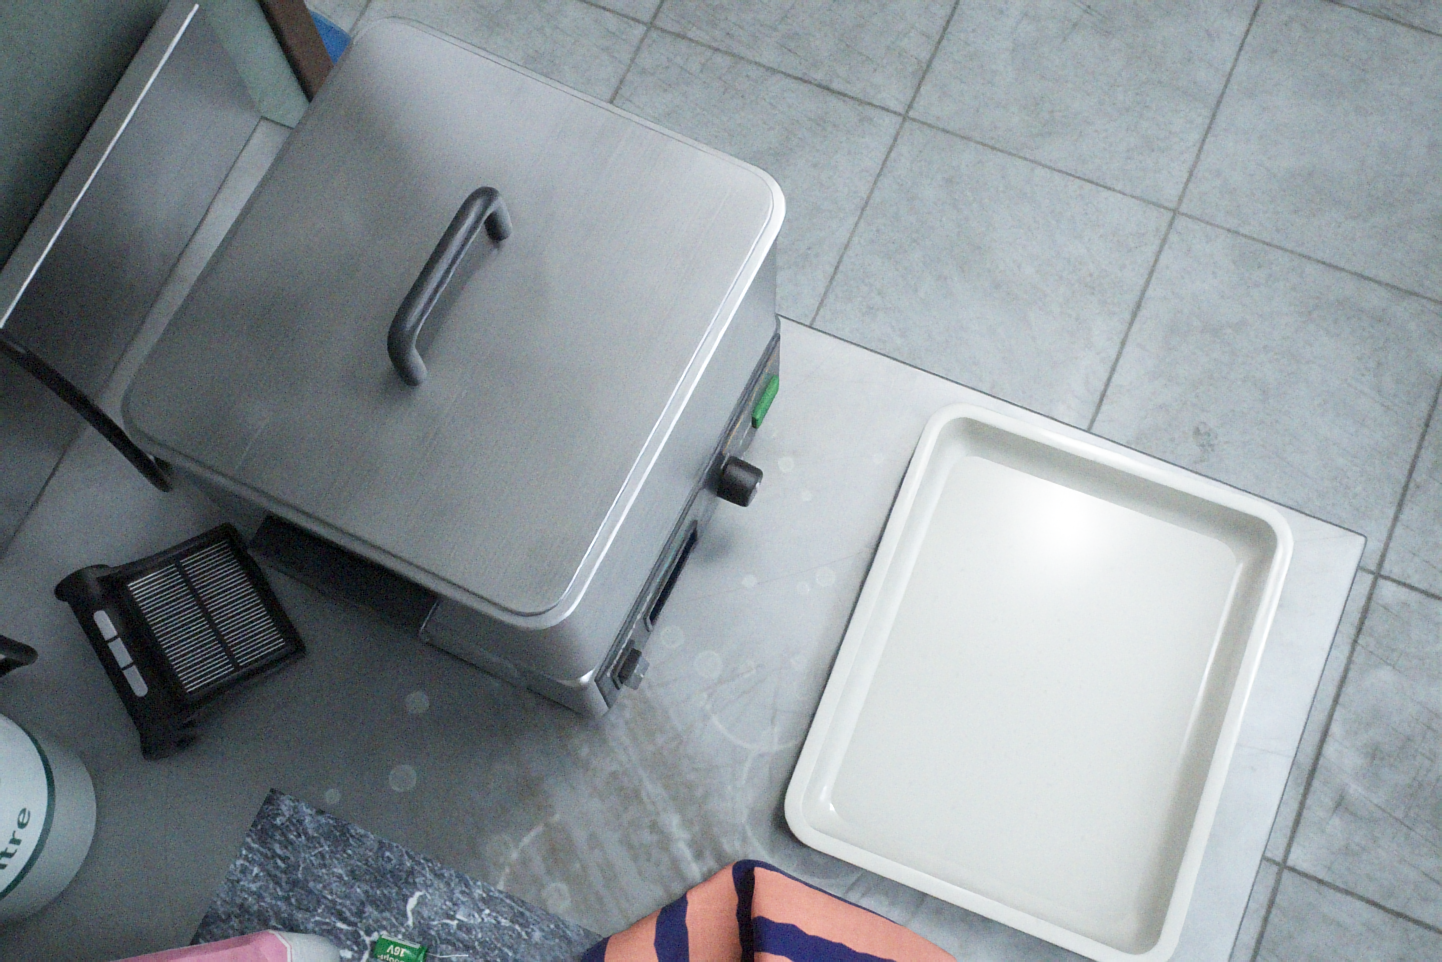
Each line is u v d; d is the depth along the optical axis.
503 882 0.659
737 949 0.643
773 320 0.628
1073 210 1.654
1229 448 1.570
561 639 0.535
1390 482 1.554
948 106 1.695
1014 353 1.607
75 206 0.660
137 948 0.656
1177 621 0.682
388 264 0.540
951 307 1.624
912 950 0.629
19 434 0.684
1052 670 0.677
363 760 0.676
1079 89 1.697
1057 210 1.654
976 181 1.667
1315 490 1.554
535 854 0.662
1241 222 1.644
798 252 1.648
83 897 0.662
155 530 0.710
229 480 0.520
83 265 0.680
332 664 0.689
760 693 0.680
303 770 0.676
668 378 0.524
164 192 0.717
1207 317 1.613
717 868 0.658
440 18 1.746
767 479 0.710
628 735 0.676
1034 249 1.641
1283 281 1.622
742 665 0.684
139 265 0.721
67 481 0.719
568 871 0.660
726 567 0.698
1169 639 0.680
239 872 0.663
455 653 0.662
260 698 0.686
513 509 0.512
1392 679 1.496
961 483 0.703
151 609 0.681
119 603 0.680
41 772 0.621
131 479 0.718
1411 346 1.597
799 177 1.675
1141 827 0.656
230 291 0.538
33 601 0.702
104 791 0.676
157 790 0.675
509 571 0.505
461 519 0.511
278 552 0.549
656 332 0.529
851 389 0.722
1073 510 0.698
